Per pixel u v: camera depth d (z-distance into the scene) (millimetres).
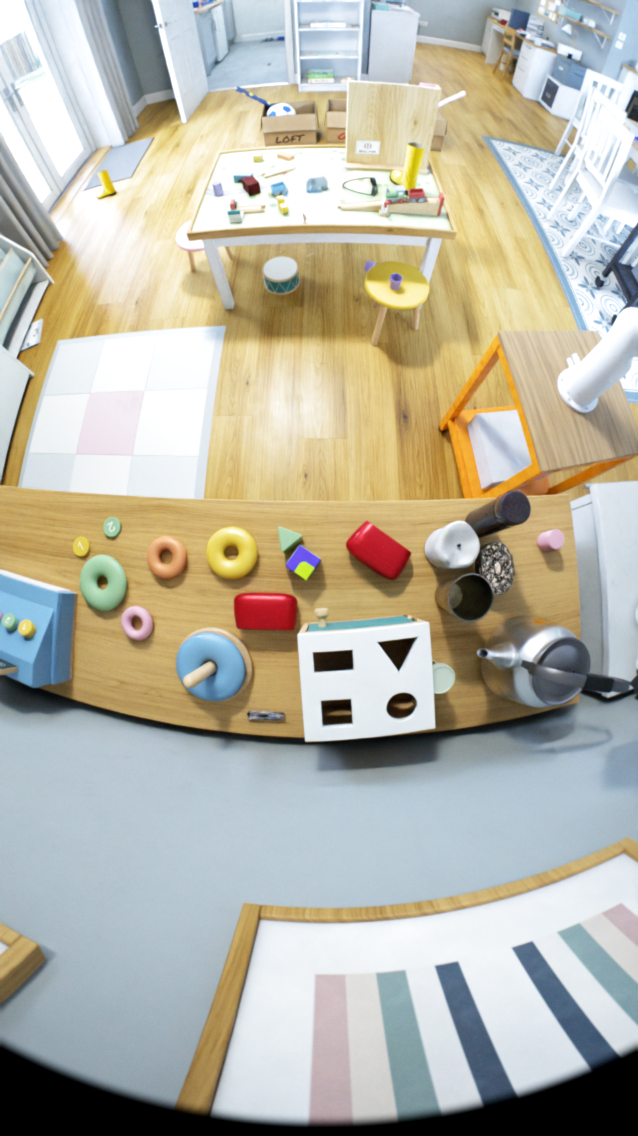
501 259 1874
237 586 595
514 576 591
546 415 828
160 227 2007
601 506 609
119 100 2209
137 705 513
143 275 1855
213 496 1421
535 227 2002
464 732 520
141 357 1647
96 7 1374
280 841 248
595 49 2063
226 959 79
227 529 612
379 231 1264
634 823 161
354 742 522
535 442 806
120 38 2049
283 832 265
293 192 1344
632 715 401
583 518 670
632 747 306
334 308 1731
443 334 1676
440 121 2075
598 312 1753
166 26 1722
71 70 1762
